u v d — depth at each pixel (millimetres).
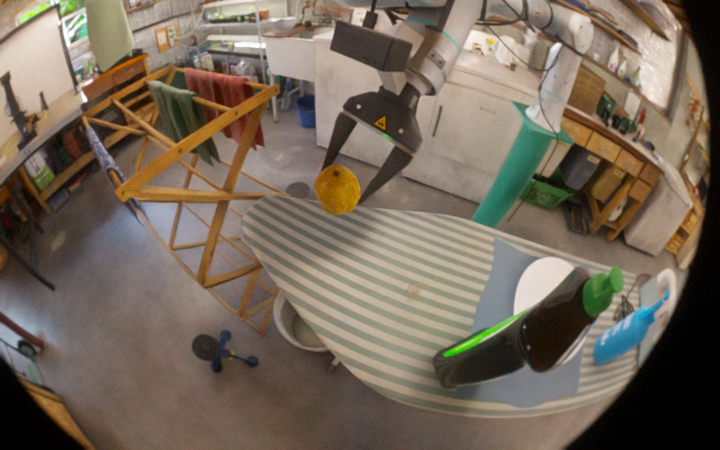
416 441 396
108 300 840
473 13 276
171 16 2593
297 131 2232
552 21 442
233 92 567
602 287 57
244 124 622
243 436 433
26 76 733
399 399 181
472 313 267
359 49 208
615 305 139
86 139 1790
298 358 807
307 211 447
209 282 490
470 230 394
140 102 2395
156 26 2355
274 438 450
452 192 1552
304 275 344
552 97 545
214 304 992
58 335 448
